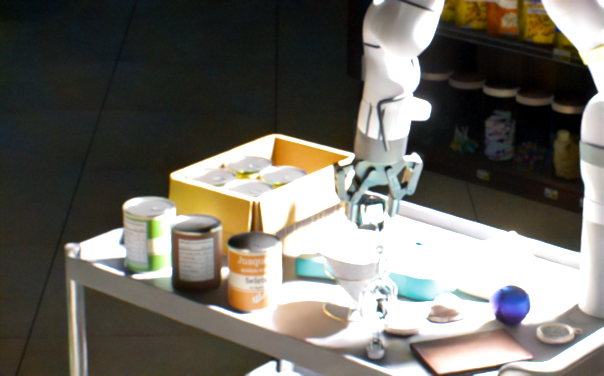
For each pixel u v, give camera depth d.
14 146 5.619
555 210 5.268
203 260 2.489
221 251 2.523
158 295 2.463
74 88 6.230
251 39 6.934
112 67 6.494
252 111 6.061
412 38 2.433
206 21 7.166
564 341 2.380
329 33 7.066
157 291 2.462
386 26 2.436
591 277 2.465
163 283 2.530
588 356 2.184
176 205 2.652
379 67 2.493
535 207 5.285
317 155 2.816
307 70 6.558
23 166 5.445
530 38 5.233
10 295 4.524
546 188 5.294
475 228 2.740
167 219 2.548
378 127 2.522
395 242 2.714
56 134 5.747
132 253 2.554
